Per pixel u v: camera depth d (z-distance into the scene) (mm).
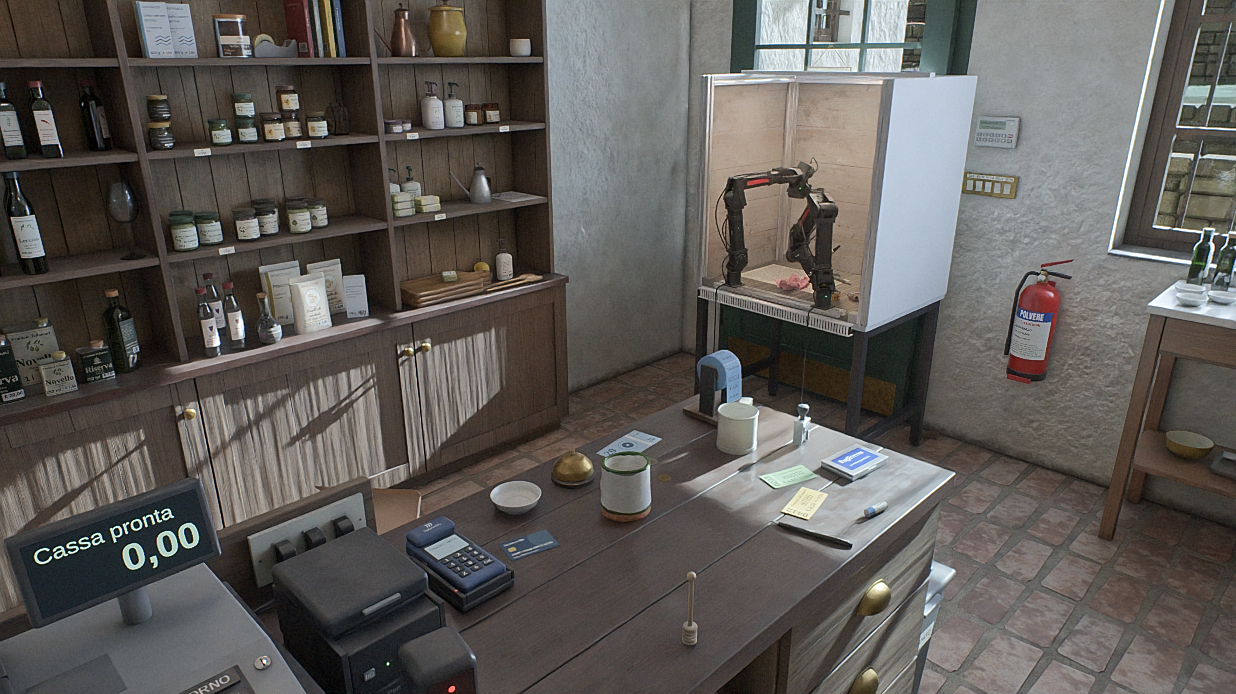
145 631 857
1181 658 2362
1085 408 3283
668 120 4253
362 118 2883
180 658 819
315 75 2866
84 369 2361
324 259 3058
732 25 4013
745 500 1442
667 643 1092
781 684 1250
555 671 1043
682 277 4659
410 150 3204
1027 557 2837
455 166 3370
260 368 2657
